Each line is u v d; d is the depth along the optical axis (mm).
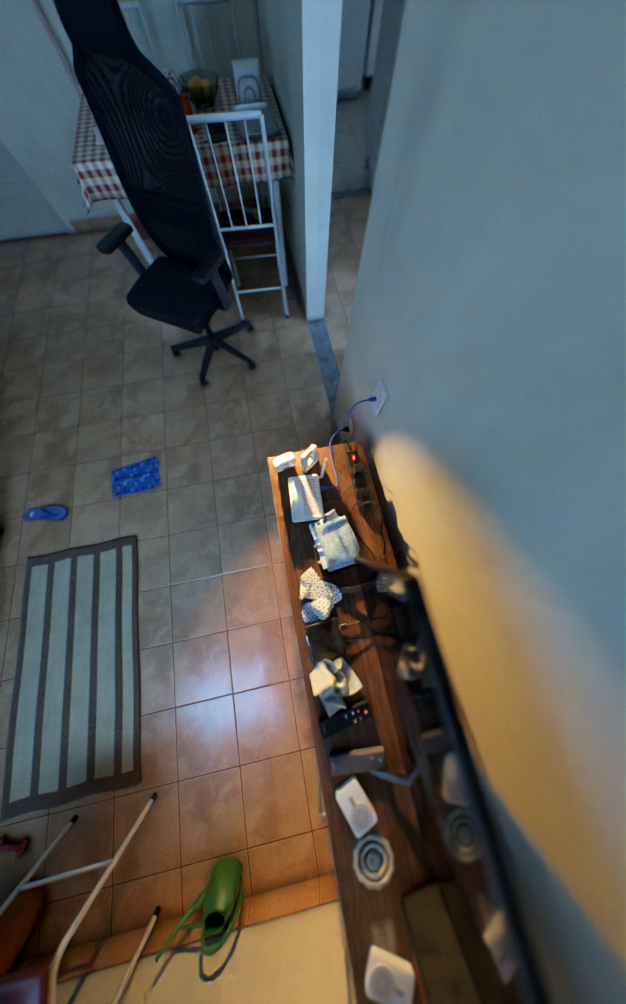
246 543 1398
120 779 1095
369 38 2596
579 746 330
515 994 255
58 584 1329
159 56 1498
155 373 1735
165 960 882
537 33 230
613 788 297
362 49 2526
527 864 493
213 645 1252
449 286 397
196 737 1144
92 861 1026
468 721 616
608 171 203
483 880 278
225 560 1371
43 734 1142
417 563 735
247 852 1033
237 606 1304
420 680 356
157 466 1530
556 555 310
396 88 428
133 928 971
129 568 1352
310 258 1464
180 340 1820
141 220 1168
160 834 1049
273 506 1459
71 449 1566
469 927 357
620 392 222
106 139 946
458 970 464
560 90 222
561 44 215
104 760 1115
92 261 2062
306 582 754
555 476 292
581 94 209
